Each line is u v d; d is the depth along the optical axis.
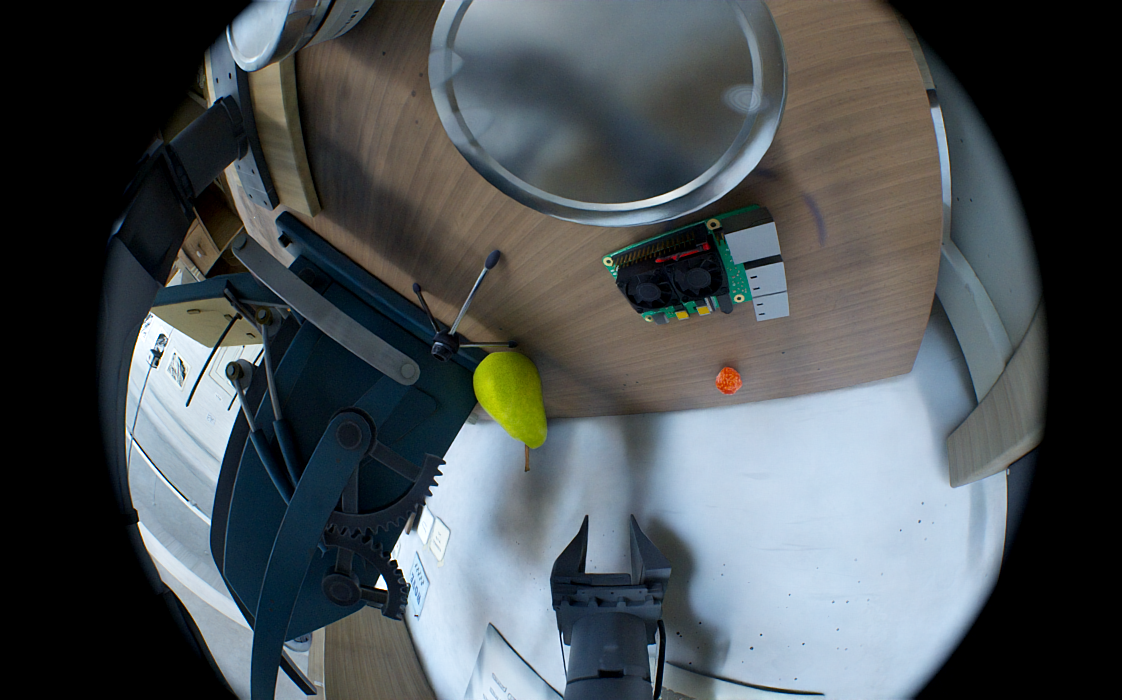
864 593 0.064
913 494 0.071
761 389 0.197
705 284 0.112
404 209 0.139
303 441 0.164
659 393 0.260
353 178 0.117
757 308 0.111
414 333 0.263
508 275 0.175
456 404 0.283
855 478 0.124
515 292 0.189
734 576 0.158
